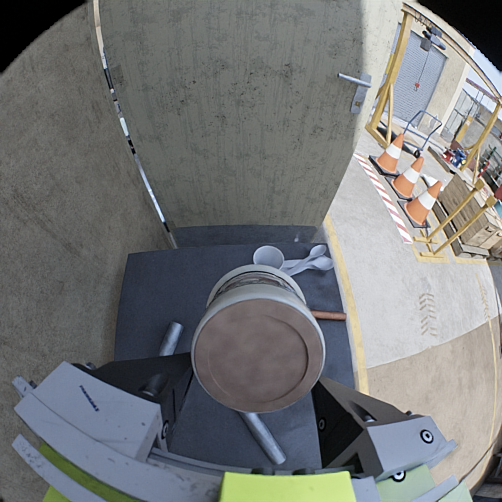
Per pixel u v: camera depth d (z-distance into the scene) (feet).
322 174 2.477
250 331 0.276
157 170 2.287
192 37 0.758
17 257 0.609
